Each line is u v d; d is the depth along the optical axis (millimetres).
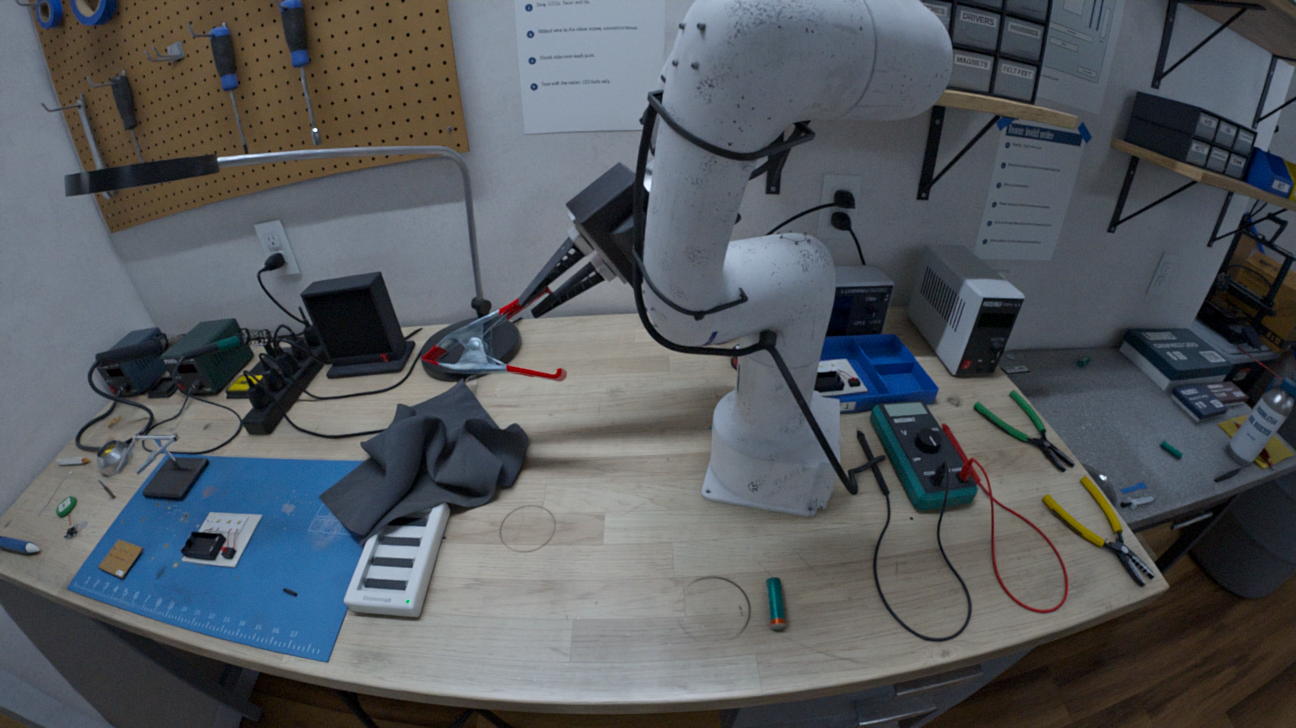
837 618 395
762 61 190
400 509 469
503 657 371
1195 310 907
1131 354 898
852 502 503
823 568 439
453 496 510
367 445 517
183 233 694
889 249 811
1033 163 704
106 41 434
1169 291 871
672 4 571
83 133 513
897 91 224
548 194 733
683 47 208
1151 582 364
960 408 621
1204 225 757
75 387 589
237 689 882
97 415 626
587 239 458
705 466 557
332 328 679
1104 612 352
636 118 668
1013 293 594
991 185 733
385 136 632
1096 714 835
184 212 670
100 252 642
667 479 542
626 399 660
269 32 506
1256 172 505
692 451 578
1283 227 1299
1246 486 568
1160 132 558
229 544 434
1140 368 871
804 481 464
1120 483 616
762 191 745
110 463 498
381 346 712
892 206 762
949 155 704
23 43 369
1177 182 701
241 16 481
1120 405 773
